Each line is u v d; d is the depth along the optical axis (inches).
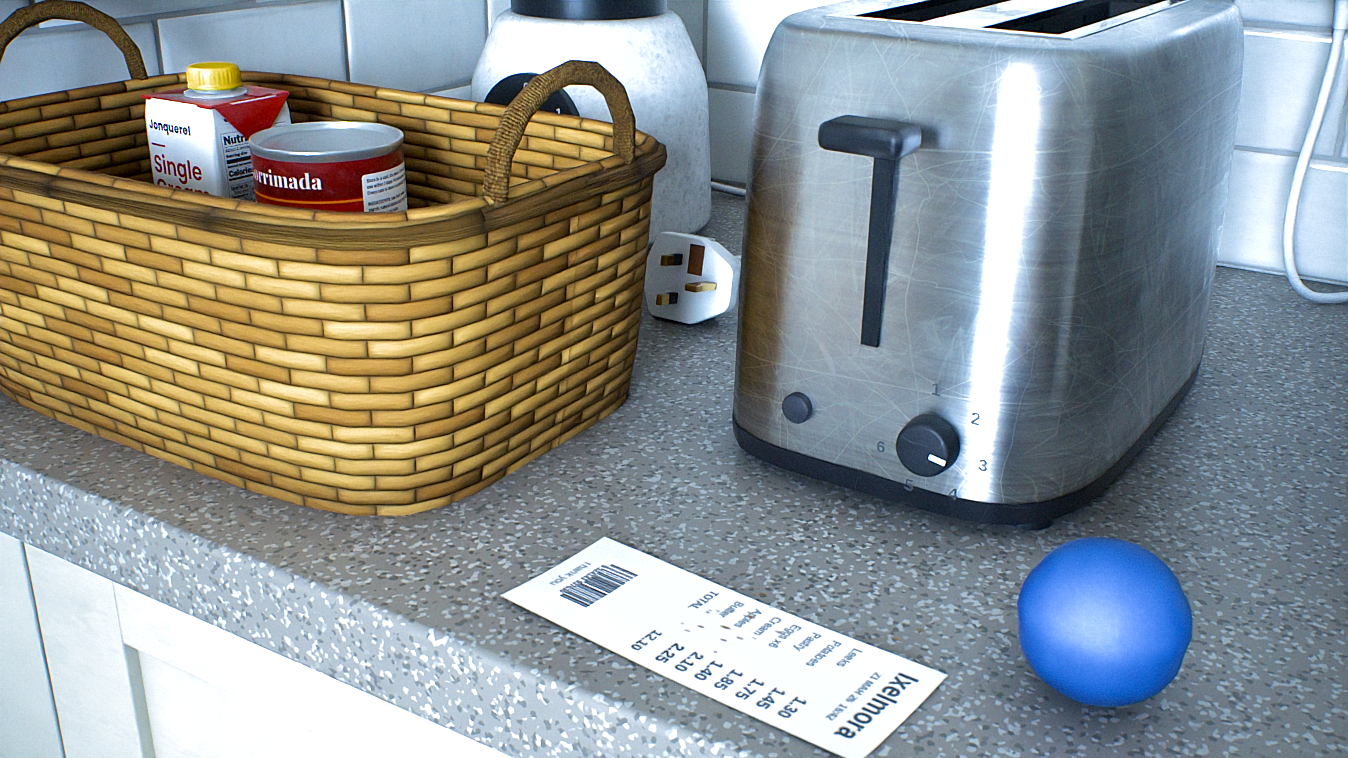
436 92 39.51
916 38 19.51
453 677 18.24
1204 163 22.80
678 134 33.89
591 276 22.90
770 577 19.73
